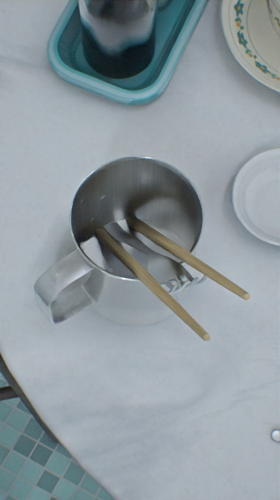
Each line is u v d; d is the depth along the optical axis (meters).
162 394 0.802
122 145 0.871
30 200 0.854
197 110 0.882
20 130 0.875
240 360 0.811
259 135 0.875
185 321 0.633
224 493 0.778
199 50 0.901
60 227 0.847
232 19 0.888
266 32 0.896
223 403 0.800
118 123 0.878
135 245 0.774
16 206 0.852
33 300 0.826
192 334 0.818
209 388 0.804
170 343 0.815
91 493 1.523
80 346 0.814
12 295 0.828
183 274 0.721
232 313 0.824
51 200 0.854
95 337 0.817
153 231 0.780
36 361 0.810
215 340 0.816
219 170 0.864
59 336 0.817
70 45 0.895
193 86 0.889
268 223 0.841
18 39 0.903
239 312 0.824
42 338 0.816
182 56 0.899
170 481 0.781
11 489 1.524
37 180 0.860
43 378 0.806
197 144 0.872
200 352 0.813
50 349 0.813
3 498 1.520
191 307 0.825
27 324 0.820
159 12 0.910
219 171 0.864
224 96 0.886
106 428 0.793
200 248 0.841
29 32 0.905
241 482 0.781
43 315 0.822
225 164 0.866
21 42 0.902
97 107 0.882
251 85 0.890
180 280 0.716
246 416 0.797
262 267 0.836
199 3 0.892
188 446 0.789
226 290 0.830
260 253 0.840
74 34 0.897
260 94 0.887
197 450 0.789
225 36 0.878
